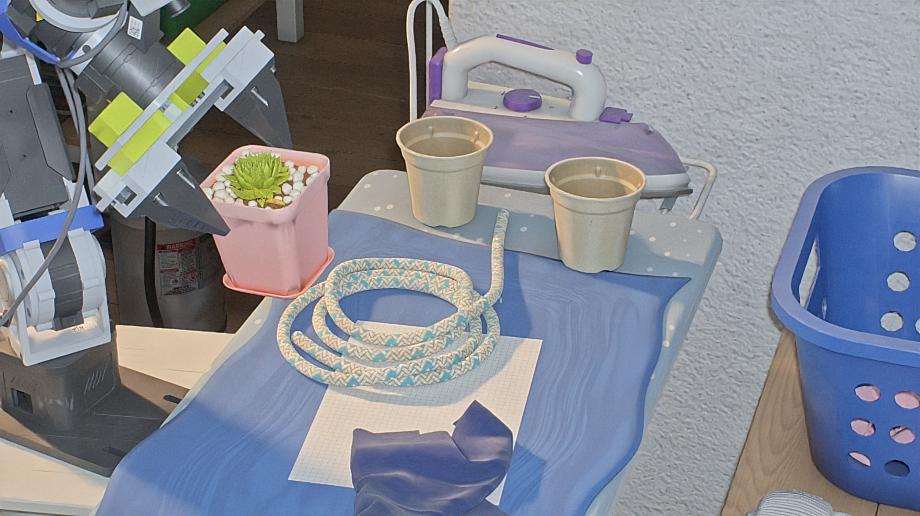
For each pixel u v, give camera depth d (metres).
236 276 1.344
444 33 1.867
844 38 1.829
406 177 1.870
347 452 1.462
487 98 1.894
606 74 1.935
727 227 1.977
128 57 1.280
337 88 4.155
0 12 1.272
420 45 4.363
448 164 1.729
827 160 1.900
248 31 1.351
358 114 4.038
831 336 1.526
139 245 2.926
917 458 1.598
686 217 1.988
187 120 1.310
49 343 1.529
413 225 1.784
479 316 1.623
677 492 2.174
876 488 1.637
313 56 4.305
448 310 1.648
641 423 1.498
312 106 4.072
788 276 1.607
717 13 1.861
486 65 1.977
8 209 1.474
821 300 1.751
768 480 1.680
